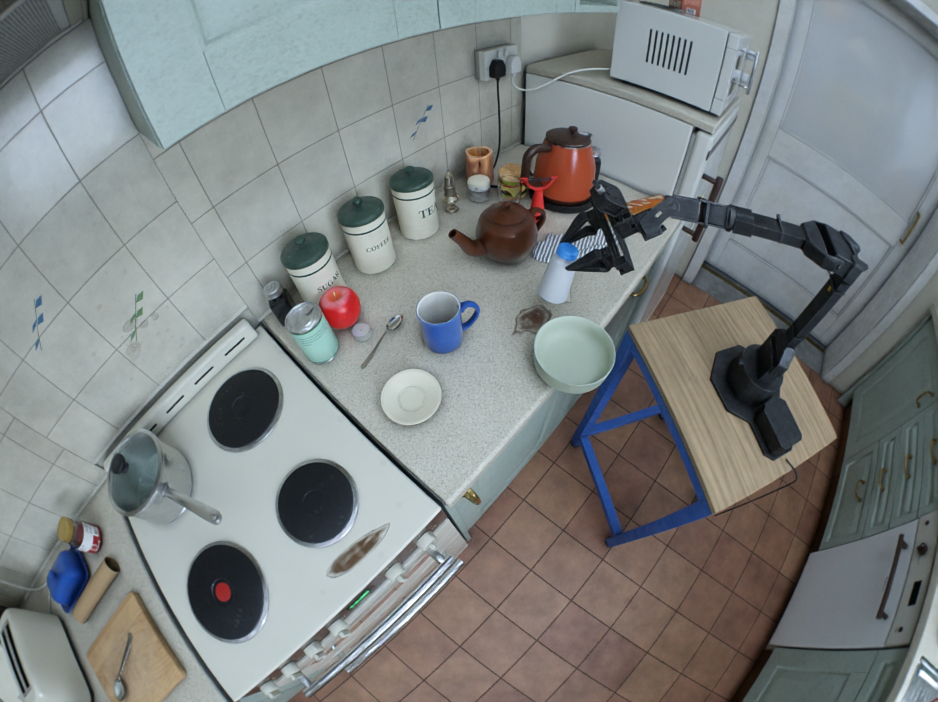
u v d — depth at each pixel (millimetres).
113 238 433
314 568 532
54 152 261
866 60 532
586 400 1635
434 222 889
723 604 1091
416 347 738
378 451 638
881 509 727
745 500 1308
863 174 930
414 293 813
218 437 656
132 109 272
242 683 412
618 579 1224
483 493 1028
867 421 1095
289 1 238
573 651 1093
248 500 596
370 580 524
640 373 1685
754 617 1026
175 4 154
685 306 1879
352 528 568
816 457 1341
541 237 887
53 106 214
